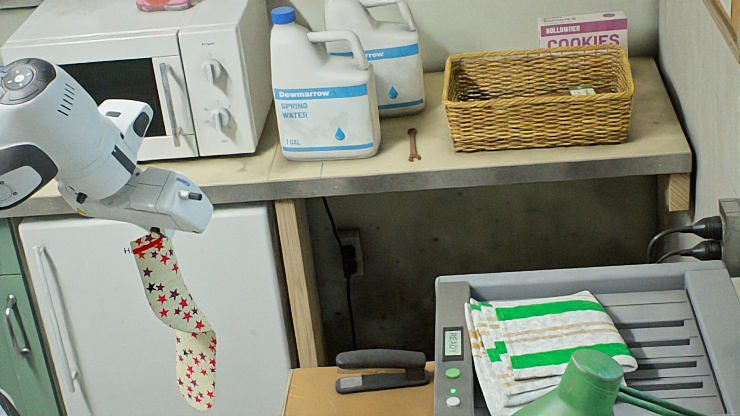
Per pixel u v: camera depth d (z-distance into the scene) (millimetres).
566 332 1581
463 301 1695
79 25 2405
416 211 2895
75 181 1386
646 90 2509
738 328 1571
